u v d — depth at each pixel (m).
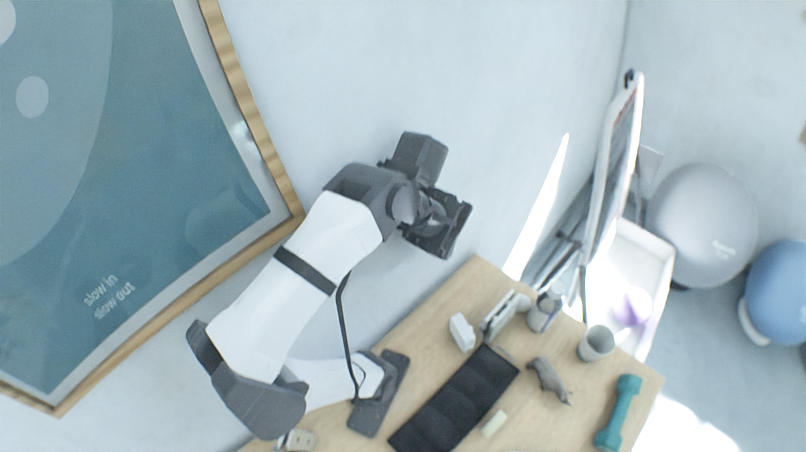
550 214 1.346
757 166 0.762
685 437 0.646
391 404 0.520
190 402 0.334
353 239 0.249
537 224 1.224
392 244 0.507
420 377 0.554
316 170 0.326
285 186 0.287
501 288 0.675
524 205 0.943
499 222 0.836
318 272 0.230
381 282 0.543
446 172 0.514
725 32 0.576
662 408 0.798
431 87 0.382
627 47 1.153
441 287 0.709
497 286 0.681
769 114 0.567
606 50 0.946
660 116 1.234
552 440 0.404
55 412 0.138
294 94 0.259
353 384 0.366
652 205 1.181
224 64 0.183
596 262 0.991
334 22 0.242
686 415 0.715
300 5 0.209
